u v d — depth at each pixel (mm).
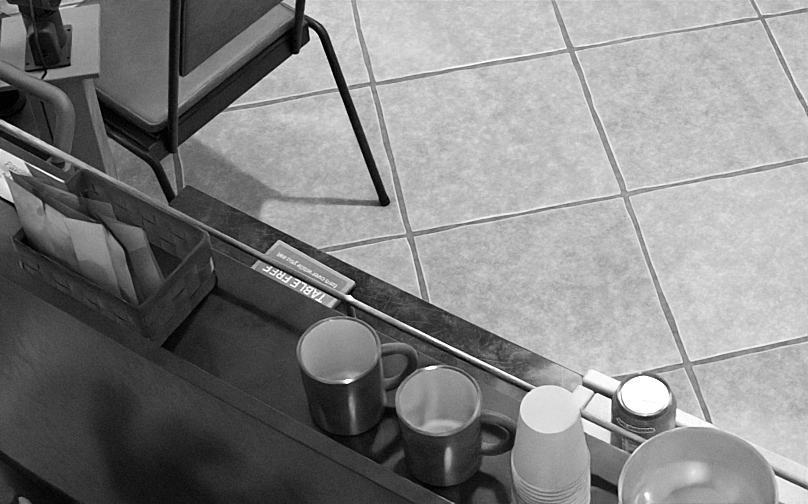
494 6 3972
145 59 3149
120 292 1731
